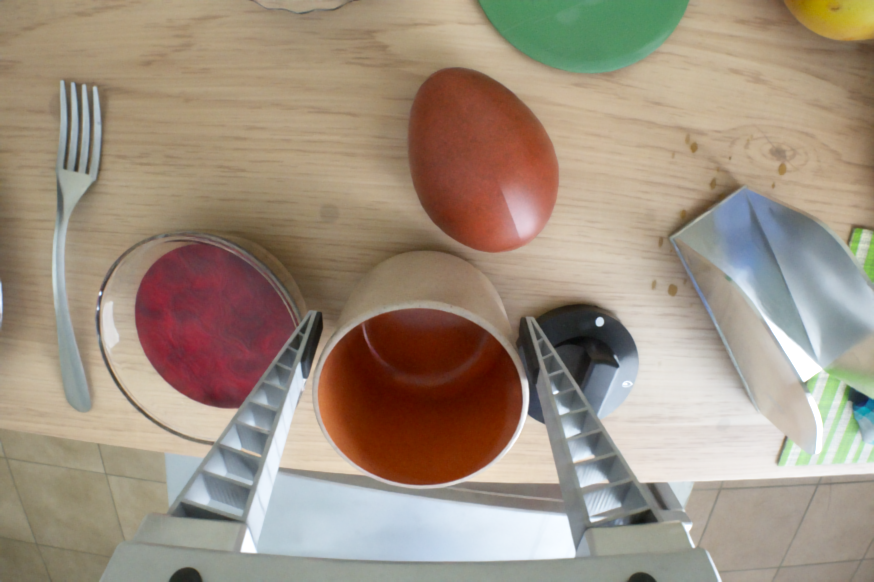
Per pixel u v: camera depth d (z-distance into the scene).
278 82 0.218
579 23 0.205
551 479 0.288
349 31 0.212
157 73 0.214
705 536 1.284
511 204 0.180
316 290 0.249
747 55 0.216
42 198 0.231
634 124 0.227
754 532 1.289
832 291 0.202
